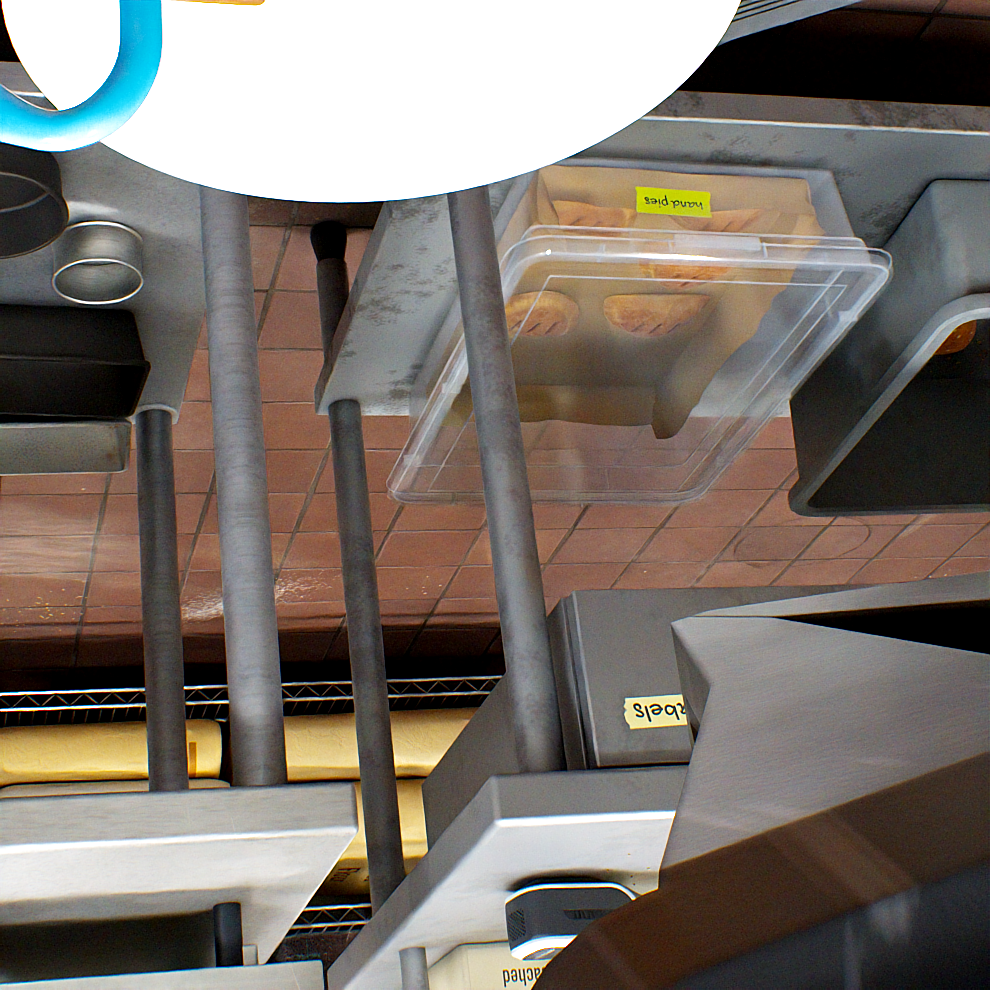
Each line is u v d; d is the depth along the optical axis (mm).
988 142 1957
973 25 2197
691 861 69
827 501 2321
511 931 1617
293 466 3017
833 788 74
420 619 3684
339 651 3789
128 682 3803
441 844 1601
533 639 1571
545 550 3453
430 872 1634
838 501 2324
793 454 3204
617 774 1490
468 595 3602
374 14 905
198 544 3241
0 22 1991
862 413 2098
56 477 2951
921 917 65
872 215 2058
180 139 982
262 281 2511
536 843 1511
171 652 2095
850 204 2033
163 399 2215
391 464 3052
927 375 2411
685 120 1858
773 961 64
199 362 2683
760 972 64
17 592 3335
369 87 956
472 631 3776
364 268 2066
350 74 944
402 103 971
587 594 1569
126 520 3122
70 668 3699
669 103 1860
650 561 3559
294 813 1415
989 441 2405
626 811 1478
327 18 903
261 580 1537
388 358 2214
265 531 1562
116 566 3283
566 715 1570
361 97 963
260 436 1603
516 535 1611
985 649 113
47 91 947
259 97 954
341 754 3484
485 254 1735
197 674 3810
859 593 132
